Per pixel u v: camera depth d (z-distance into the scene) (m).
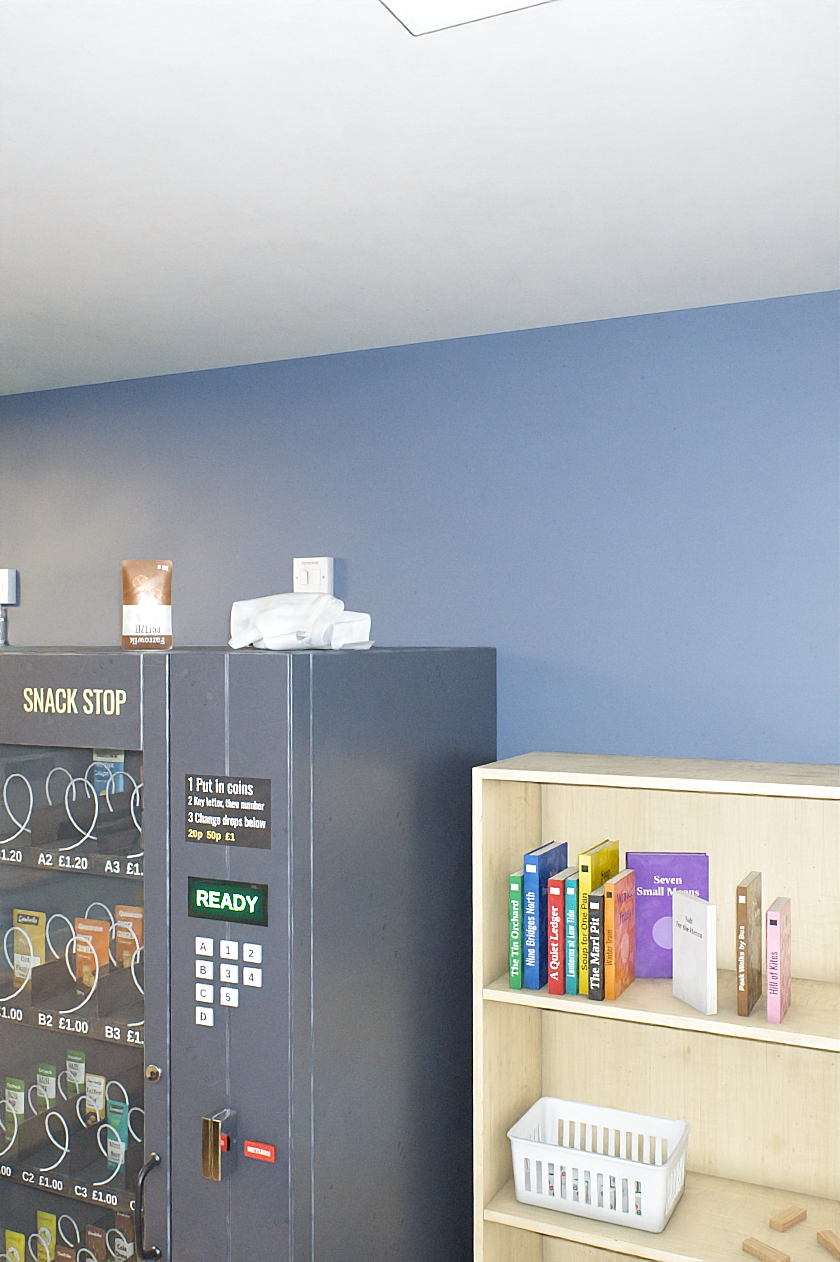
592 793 2.259
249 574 2.632
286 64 1.251
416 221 1.727
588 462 2.280
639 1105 2.218
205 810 1.696
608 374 2.262
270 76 1.278
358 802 1.814
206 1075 1.696
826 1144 2.068
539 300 2.137
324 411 2.545
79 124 1.396
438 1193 2.074
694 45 1.213
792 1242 1.916
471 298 2.123
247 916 1.661
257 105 1.348
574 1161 1.997
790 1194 2.081
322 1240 1.712
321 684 1.714
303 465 2.569
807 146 1.465
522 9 1.142
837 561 2.076
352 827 1.797
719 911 2.151
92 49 1.218
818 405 2.090
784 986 1.880
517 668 2.346
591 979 1.967
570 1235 1.961
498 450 2.364
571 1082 2.278
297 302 2.145
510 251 1.863
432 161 1.508
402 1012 1.948
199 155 1.487
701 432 2.183
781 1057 2.102
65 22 1.164
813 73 1.275
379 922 1.876
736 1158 2.137
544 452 2.320
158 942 1.735
